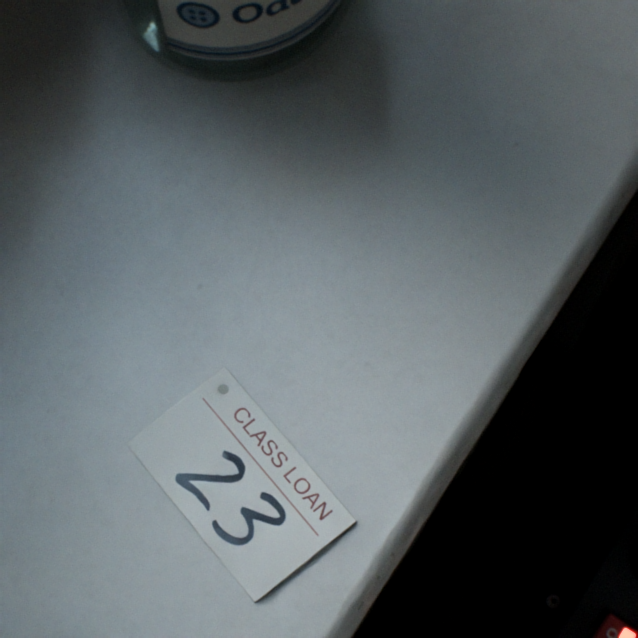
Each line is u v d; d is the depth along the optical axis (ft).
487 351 1.295
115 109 1.395
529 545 2.126
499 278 1.312
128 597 1.267
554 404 4.671
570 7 1.377
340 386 1.299
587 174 1.331
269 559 1.258
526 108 1.354
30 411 1.321
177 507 1.279
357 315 1.316
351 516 1.261
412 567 4.575
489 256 1.319
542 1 1.382
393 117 1.364
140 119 1.389
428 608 4.536
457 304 1.309
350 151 1.359
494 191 1.335
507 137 1.348
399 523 1.263
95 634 1.261
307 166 1.360
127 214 1.364
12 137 1.397
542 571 2.114
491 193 1.335
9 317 1.348
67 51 1.417
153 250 1.352
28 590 1.277
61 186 1.378
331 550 1.261
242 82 1.389
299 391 1.302
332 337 1.312
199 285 1.338
